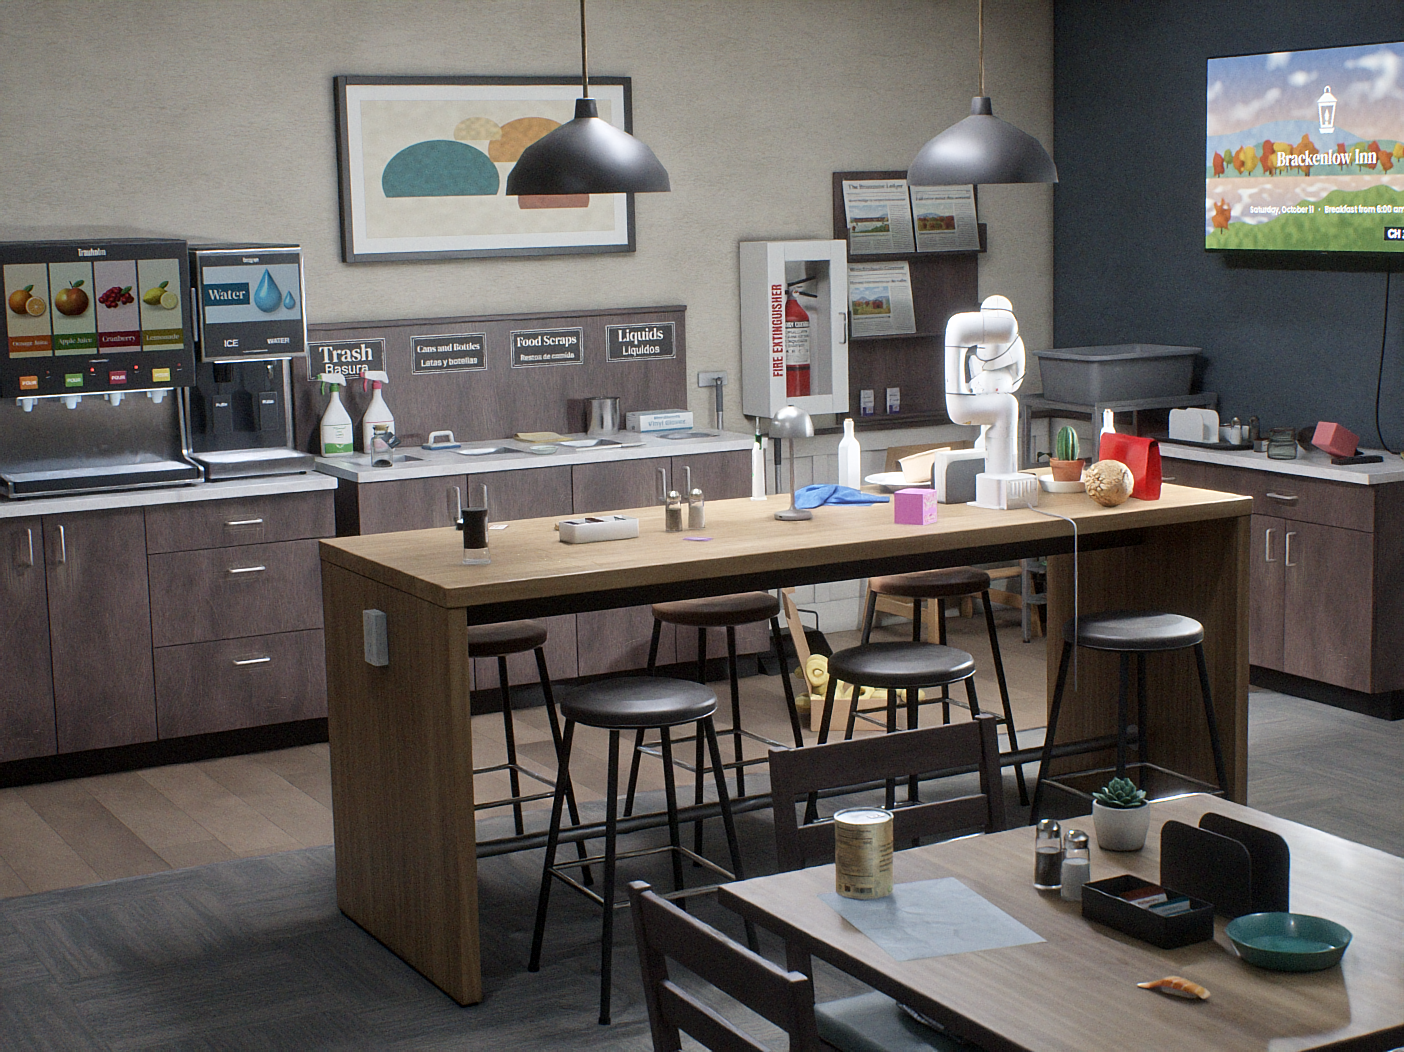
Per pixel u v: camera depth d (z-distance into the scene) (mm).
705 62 8266
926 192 8759
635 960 5143
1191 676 5953
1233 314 8233
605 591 5308
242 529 6945
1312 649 7354
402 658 4980
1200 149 8306
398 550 5213
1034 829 3468
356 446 7769
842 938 2989
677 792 6555
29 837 6252
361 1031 4749
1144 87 8546
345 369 7713
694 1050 4601
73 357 6702
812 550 5132
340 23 7591
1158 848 3356
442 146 7787
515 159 7923
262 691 7040
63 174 7215
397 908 5157
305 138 7580
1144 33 8518
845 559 5178
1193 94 8312
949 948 2939
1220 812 3537
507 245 7948
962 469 5752
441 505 7328
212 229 7467
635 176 5046
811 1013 2533
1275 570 7471
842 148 8590
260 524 6971
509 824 6266
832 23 8503
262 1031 4763
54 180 7204
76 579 6720
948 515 5557
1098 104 8791
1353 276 7697
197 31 7365
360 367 7738
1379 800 6308
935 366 8897
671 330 8297
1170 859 3125
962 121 5668
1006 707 6303
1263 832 3059
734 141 8363
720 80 8305
